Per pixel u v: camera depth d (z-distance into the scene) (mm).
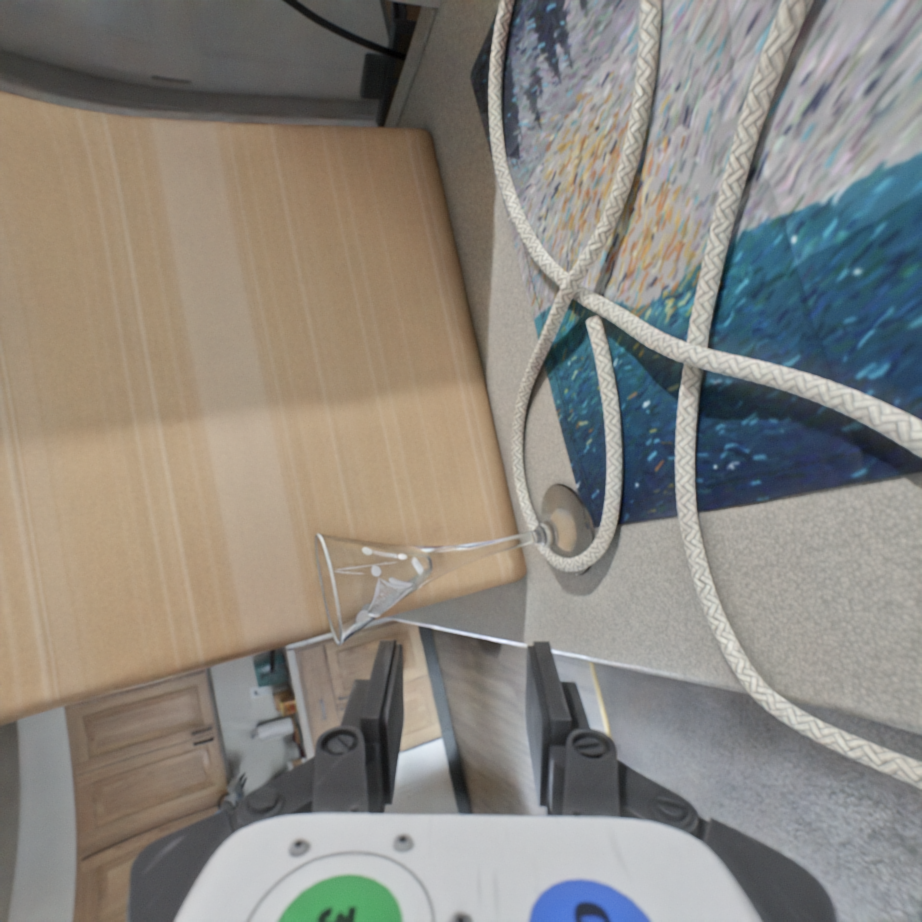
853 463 163
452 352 364
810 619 184
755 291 182
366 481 333
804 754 1255
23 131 297
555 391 296
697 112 189
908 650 160
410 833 107
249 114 2174
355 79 2179
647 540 252
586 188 248
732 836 122
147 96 2049
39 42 1868
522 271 306
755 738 1373
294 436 323
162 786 3208
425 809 3397
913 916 1168
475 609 455
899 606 159
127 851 3105
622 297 239
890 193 145
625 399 248
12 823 3200
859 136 150
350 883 95
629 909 91
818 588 180
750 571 204
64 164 301
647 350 231
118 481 290
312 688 3312
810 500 178
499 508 359
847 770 1175
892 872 1166
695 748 1578
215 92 2135
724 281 192
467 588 346
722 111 181
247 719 3718
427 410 353
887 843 1154
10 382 279
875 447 156
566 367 284
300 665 3332
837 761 1189
